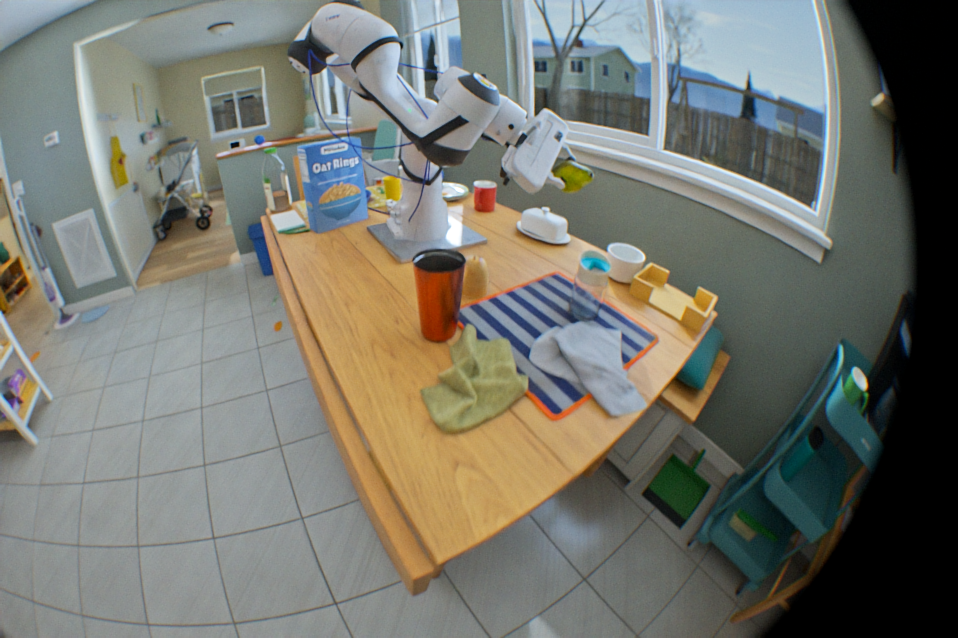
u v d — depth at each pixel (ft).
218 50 14.436
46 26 3.793
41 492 2.370
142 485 3.069
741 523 1.126
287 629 1.731
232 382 4.925
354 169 3.549
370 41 1.701
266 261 7.870
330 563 2.462
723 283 2.337
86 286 6.995
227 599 1.947
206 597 1.910
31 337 5.898
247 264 8.756
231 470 3.487
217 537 2.627
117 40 7.542
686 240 2.743
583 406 1.352
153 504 2.852
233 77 16.241
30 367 3.763
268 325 6.266
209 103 16.430
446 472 1.188
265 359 5.407
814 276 1.157
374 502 1.176
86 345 5.733
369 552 2.575
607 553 1.990
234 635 1.560
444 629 1.711
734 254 2.156
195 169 14.903
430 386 1.618
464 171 6.564
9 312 7.119
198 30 9.992
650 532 1.976
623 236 3.617
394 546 0.992
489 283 2.434
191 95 15.587
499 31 4.383
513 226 3.353
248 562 2.397
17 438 3.056
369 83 1.882
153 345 5.789
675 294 1.940
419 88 7.588
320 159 3.280
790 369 1.416
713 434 2.392
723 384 2.339
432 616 1.861
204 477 3.347
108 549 2.066
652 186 3.027
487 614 1.783
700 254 2.591
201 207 12.859
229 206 8.031
